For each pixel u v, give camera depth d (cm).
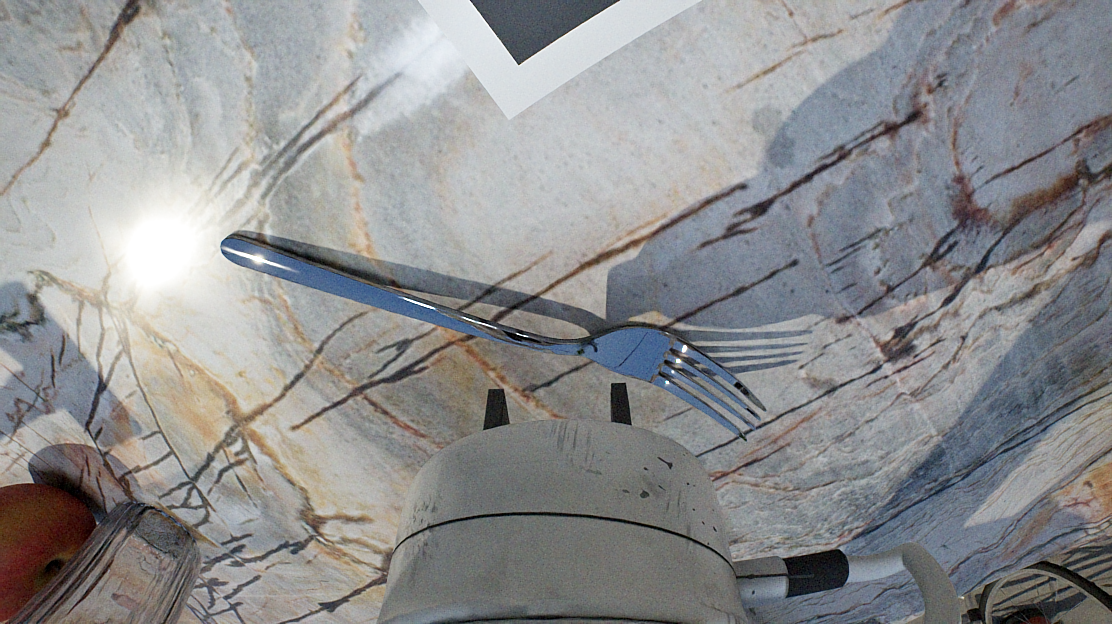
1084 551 169.0
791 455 22.3
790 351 19.6
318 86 14.9
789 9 13.7
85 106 14.6
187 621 32.9
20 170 15.6
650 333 19.0
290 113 15.2
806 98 15.0
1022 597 187.2
